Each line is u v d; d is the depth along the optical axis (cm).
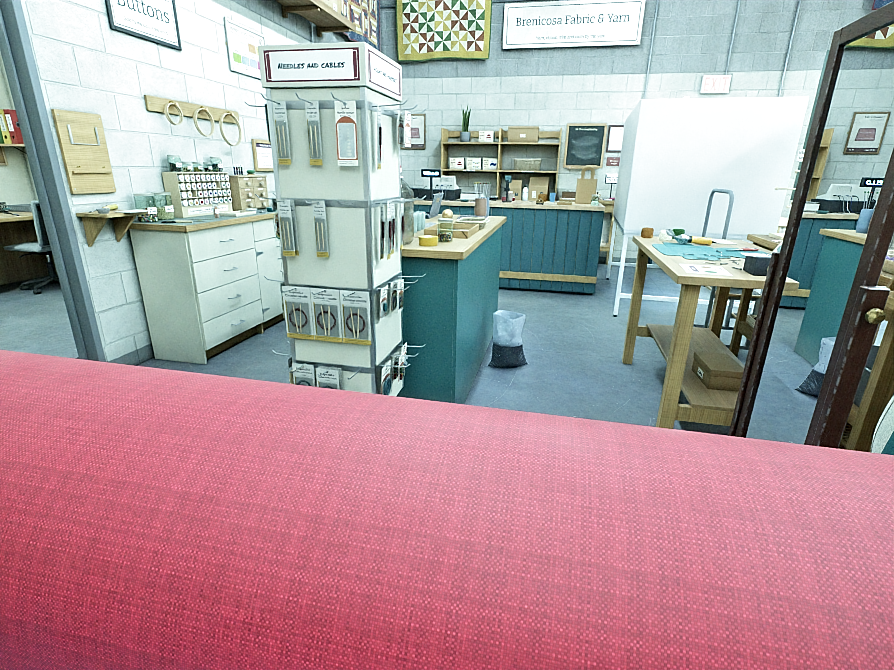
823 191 130.7
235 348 342.7
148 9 294.4
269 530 12.5
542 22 604.1
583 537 11.6
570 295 507.9
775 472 12.9
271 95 154.9
